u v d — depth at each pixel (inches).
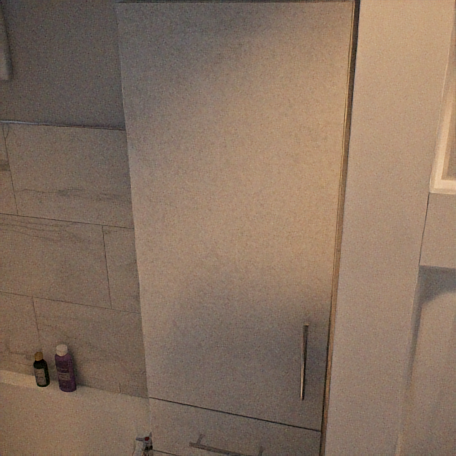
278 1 40.17
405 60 26.48
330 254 45.87
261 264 48.08
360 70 27.16
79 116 64.16
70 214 69.42
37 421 82.09
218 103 43.59
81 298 74.26
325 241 45.55
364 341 33.03
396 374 33.37
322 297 47.64
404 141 27.95
